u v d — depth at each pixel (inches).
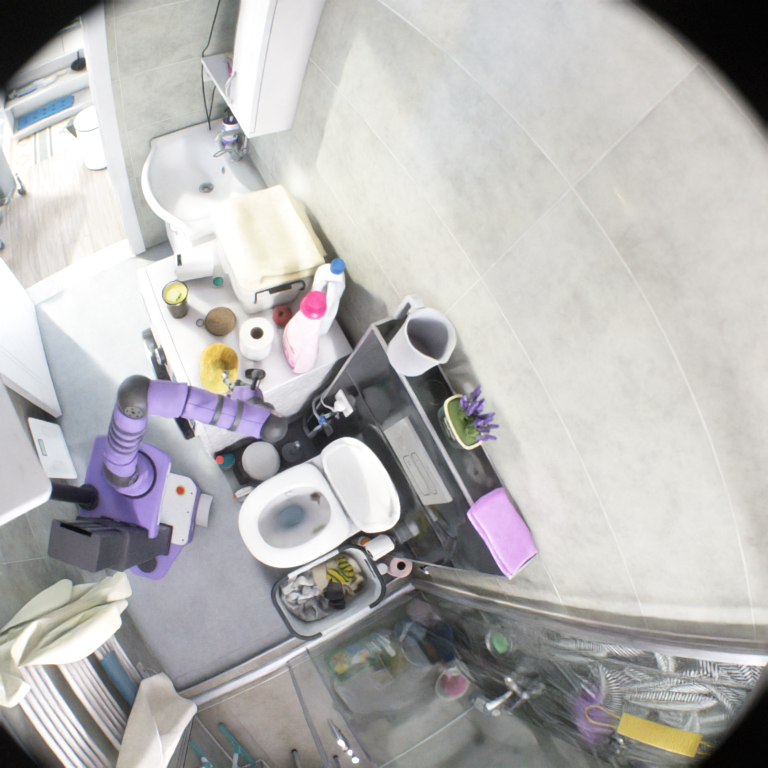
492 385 37.30
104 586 50.78
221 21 41.58
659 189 16.51
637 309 21.47
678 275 18.01
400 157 33.10
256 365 53.00
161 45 40.37
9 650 23.08
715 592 21.69
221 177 62.33
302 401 71.65
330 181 44.79
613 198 19.33
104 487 48.20
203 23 40.34
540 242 25.69
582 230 22.35
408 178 33.73
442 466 42.42
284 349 52.43
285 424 40.14
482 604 56.48
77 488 42.33
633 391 24.16
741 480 18.27
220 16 40.51
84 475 71.70
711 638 22.39
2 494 18.42
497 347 34.52
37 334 71.99
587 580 35.47
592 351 26.00
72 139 86.69
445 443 41.37
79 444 72.77
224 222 46.97
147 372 80.51
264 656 71.89
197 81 51.38
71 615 37.44
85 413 74.57
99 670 43.12
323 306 41.55
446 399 42.58
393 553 72.00
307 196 51.30
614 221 20.07
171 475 68.34
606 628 34.13
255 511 64.04
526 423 35.32
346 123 36.71
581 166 19.97
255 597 75.93
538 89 19.08
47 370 72.14
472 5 18.16
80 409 74.40
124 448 37.37
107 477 41.65
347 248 48.79
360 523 66.00
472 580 59.17
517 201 25.54
